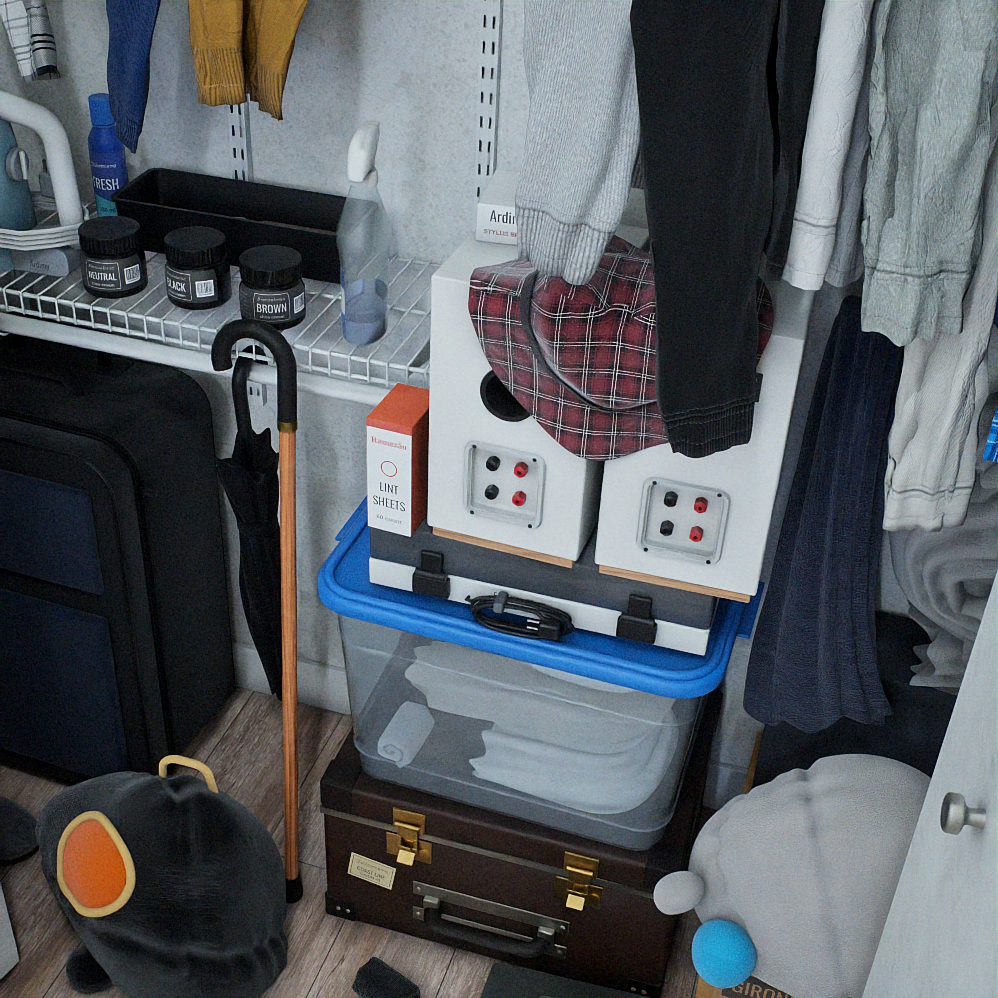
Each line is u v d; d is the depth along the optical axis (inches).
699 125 43.24
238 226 70.45
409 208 73.61
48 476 73.00
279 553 75.37
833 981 66.45
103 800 72.44
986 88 40.49
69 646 78.75
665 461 57.99
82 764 84.44
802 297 56.44
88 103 76.15
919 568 68.29
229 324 65.01
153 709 82.16
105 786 73.24
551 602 64.50
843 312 63.35
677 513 59.92
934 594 68.51
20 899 81.56
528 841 73.05
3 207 68.84
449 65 68.60
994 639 43.65
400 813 74.64
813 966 66.43
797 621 69.22
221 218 70.28
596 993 73.39
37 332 71.37
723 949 67.14
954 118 40.68
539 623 63.56
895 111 41.94
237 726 94.50
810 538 66.42
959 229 43.21
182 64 73.08
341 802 75.62
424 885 77.44
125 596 76.04
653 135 44.12
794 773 68.49
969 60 39.93
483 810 74.17
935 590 68.31
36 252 69.72
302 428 83.99
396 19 68.15
